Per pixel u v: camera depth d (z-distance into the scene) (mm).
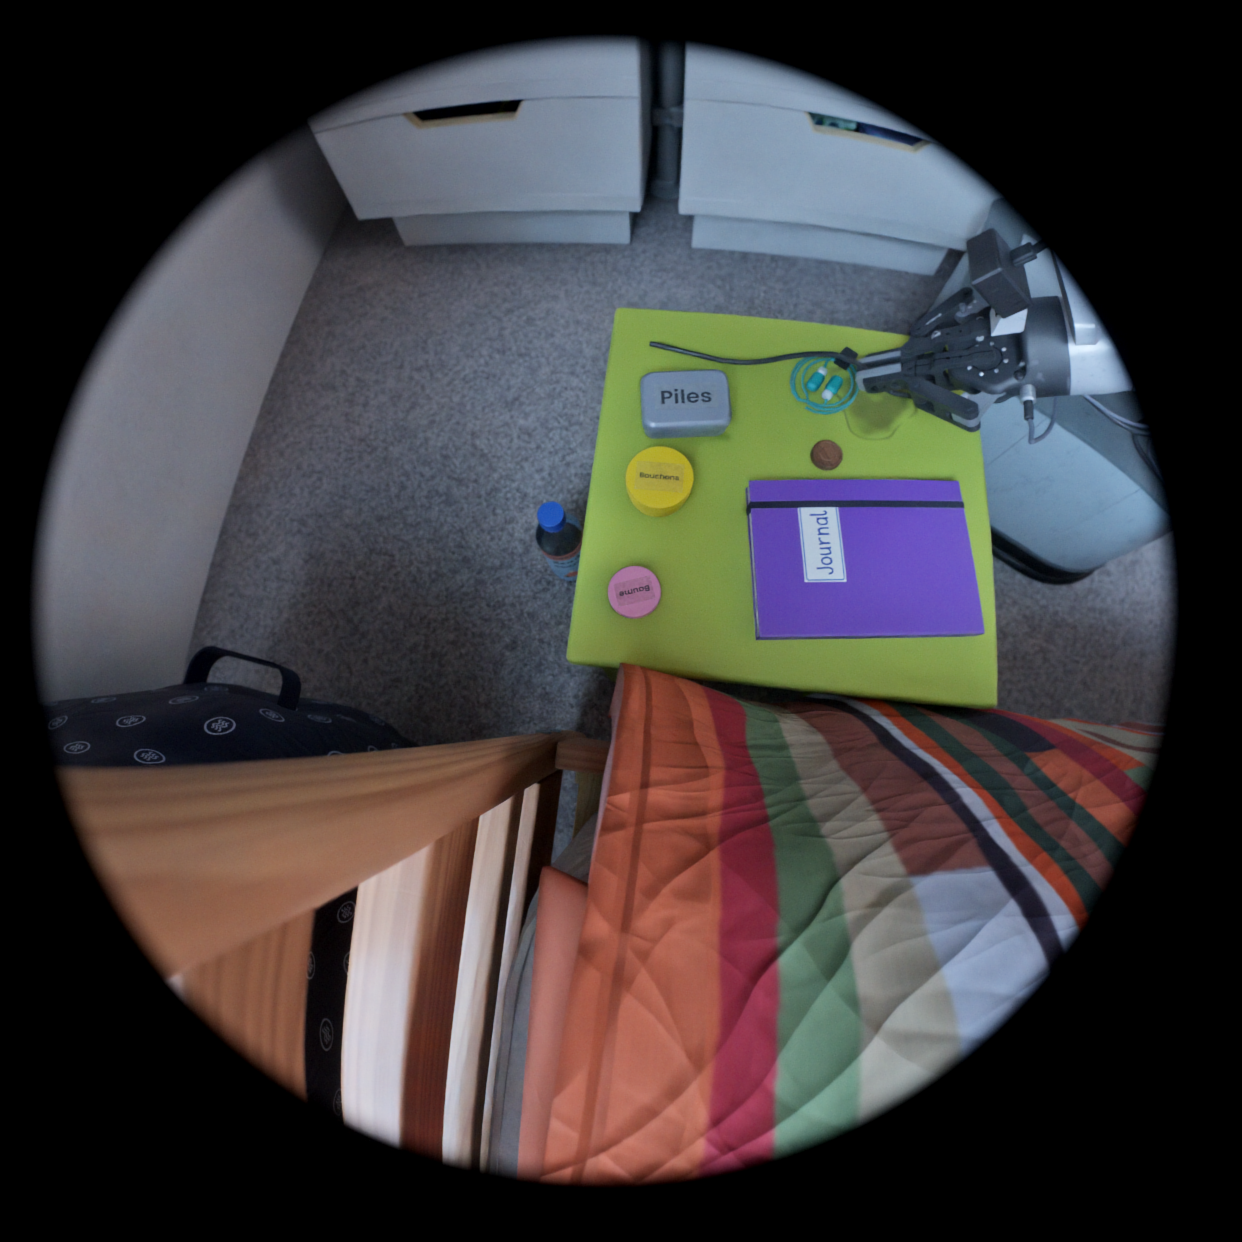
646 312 463
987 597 382
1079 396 496
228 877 76
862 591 377
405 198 814
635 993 155
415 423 887
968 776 265
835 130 617
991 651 373
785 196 740
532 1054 209
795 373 433
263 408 925
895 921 169
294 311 968
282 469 889
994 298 273
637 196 782
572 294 928
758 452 423
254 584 841
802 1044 139
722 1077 135
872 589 377
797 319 883
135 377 642
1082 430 486
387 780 144
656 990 155
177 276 666
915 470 410
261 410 924
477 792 213
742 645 388
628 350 454
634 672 347
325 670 797
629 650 393
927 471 409
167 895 63
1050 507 605
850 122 623
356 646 802
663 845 199
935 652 376
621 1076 137
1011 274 256
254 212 788
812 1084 129
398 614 809
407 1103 161
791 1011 147
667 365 448
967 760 283
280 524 863
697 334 453
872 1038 136
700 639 391
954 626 366
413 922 175
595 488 426
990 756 292
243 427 891
